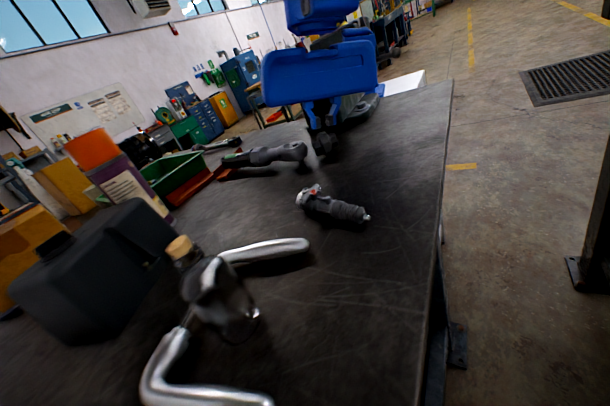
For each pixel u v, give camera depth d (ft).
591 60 6.925
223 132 22.511
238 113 25.720
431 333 2.685
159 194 1.965
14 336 1.242
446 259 3.905
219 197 1.645
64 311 0.873
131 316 0.972
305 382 0.541
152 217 1.199
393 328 0.557
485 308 3.153
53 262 0.866
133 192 1.378
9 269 1.498
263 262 0.925
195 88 21.808
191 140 19.581
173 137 17.914
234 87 24.142
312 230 0.961
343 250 0.810
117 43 17.092
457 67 11.111
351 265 0.748
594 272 2.820
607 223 2.485
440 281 2.354
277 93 1.219
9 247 1.495
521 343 2.744
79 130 15.257
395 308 0.591
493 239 3.857
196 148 2.982
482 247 3.824
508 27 12.964
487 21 16.021
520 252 3.535
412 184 0.941
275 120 13.949
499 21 14.754
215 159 2.562
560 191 4.058
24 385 0.910
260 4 28.848
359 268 0.727
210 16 23.312
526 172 4.666
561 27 9.921
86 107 15.569
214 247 1.155
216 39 23.781
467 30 16.258
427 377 2.400
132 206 1.128
